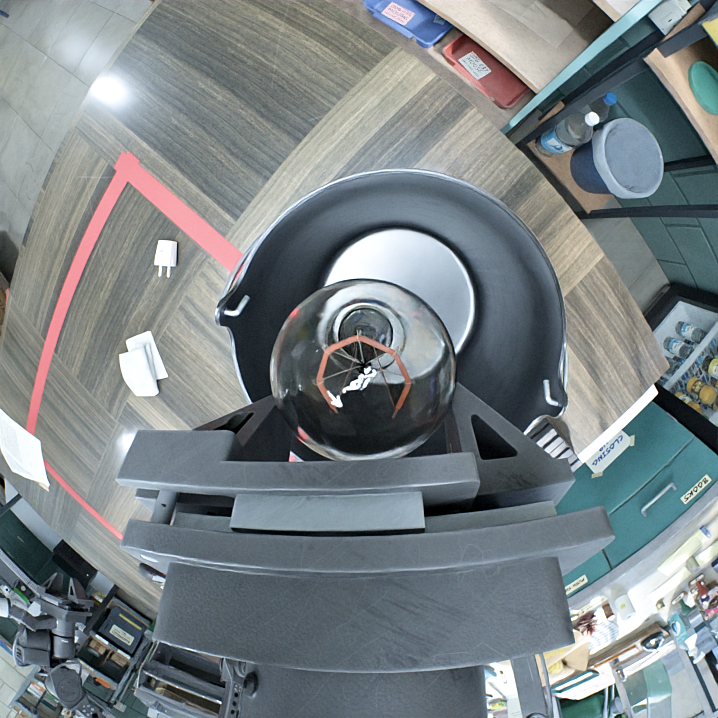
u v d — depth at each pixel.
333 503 0.067
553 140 0.756
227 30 0.396
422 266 0.504
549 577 0.050
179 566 0.059
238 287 0.315
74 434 0.724
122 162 0.488
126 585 0.980
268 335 0.403
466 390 0.117
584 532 0.052
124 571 0.937
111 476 0.753
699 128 0.292
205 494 0.079
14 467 0.849
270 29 0.394
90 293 0.582
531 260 0.305
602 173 0.700
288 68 0.420
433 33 0.637
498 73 0.657
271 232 0.301
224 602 0.053
